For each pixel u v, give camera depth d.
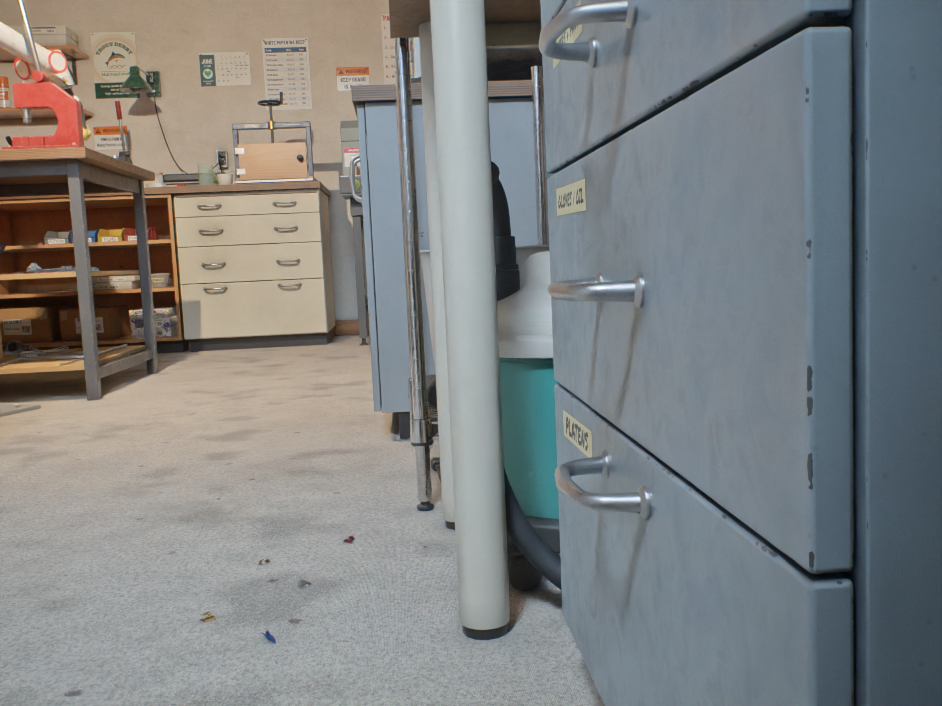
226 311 5.022
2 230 5.329
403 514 1.602
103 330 5.067
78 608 1.217
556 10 0.787
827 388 0.331
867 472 0.332
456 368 1.029
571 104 0.740
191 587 1.279
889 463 0.332
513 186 2.243
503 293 1.277
